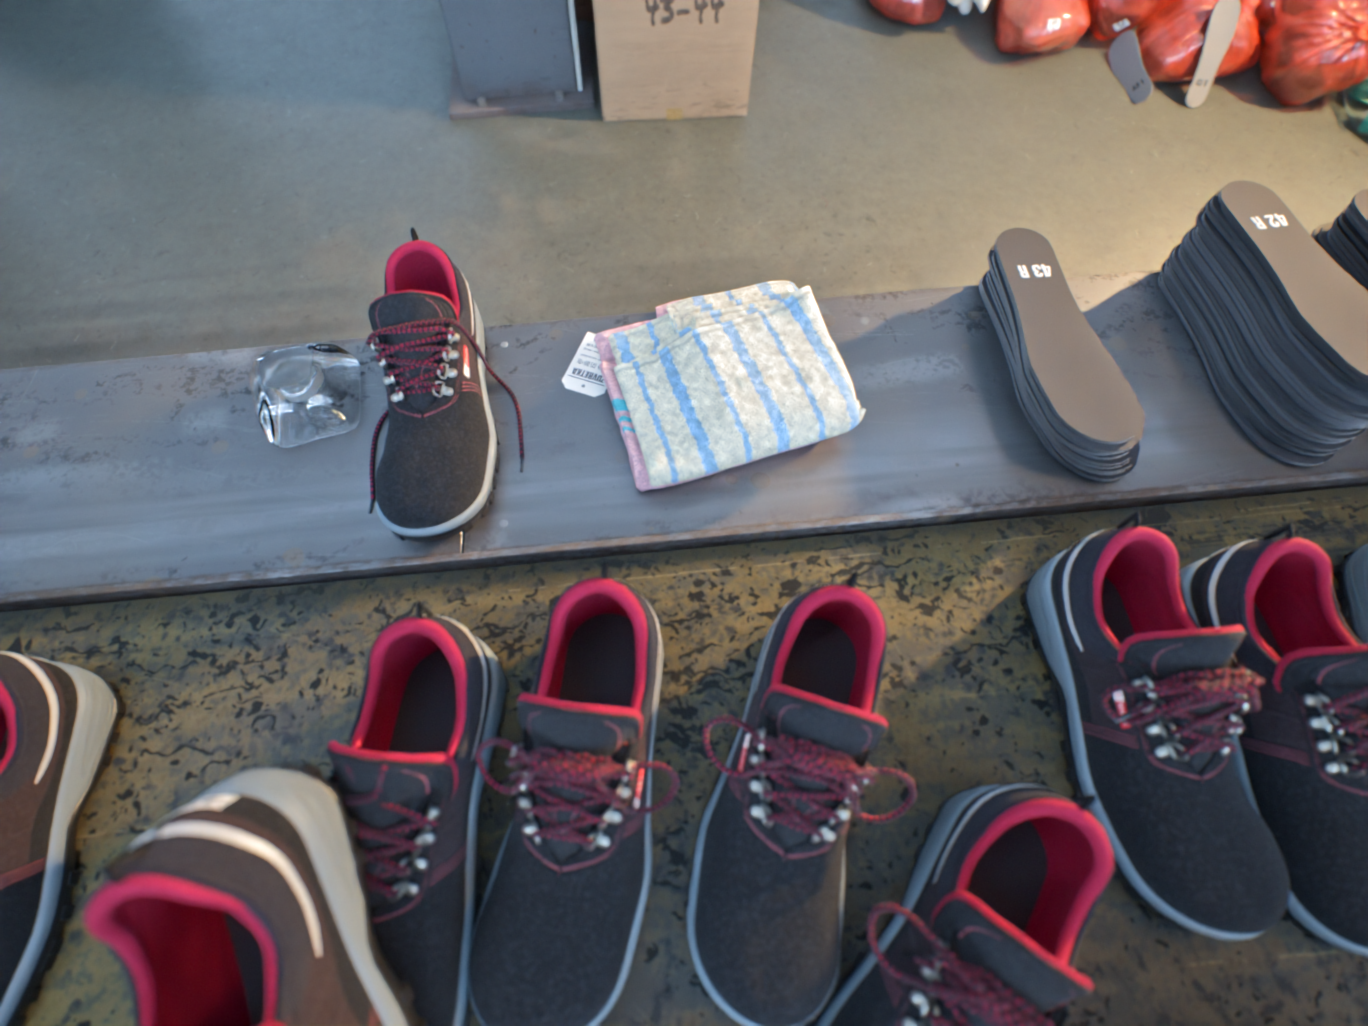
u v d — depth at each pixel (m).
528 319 1.782
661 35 1.910
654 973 0.516
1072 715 0.563
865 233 1.892
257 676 0.625
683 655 0.625
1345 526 0.665
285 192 2.028
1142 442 0.713
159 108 2.227
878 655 0.517
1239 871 0.477
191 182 2.059
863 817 0.477
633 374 0.728
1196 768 0.499
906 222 1.908
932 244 1.868
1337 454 0.701
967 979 0.395
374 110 2.194
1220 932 0.483
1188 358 0.760
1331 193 1.919
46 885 0.525
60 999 0.518
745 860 0.483
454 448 0.647
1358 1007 0.496
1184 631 0.480
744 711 0.601
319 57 2.333
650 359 0.731
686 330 0.724
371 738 0.535
